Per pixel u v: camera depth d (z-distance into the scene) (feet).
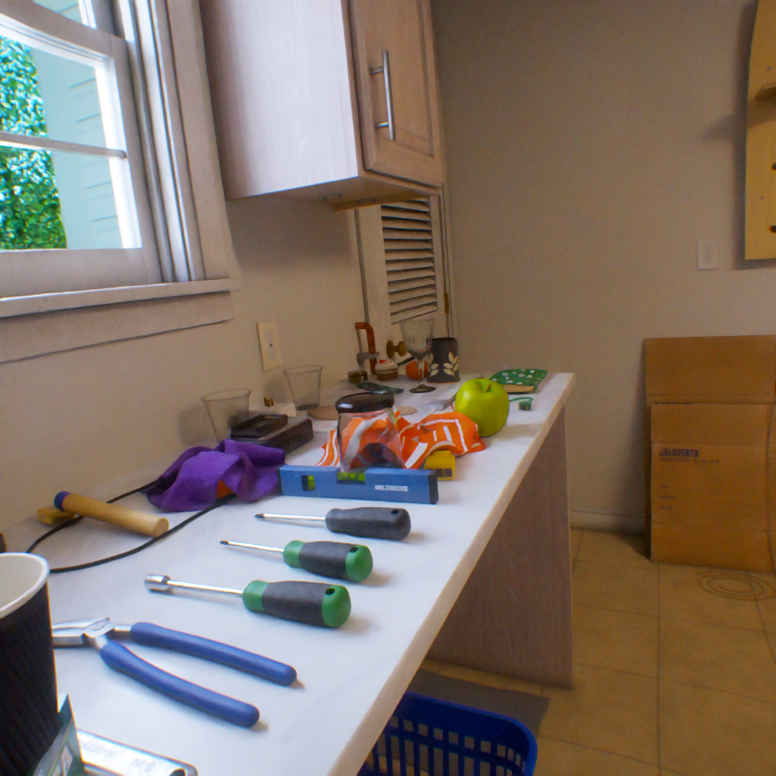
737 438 6.768
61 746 0.975
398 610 1.623
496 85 7.359
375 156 3.444
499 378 4.307
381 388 4.635
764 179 6.210
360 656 1.444
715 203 6.591
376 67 3.457
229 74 3.611
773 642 5.417
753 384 6.742
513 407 3.681
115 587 1.900
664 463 7.116
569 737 4.593
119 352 3.089
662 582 6.614
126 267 3.341
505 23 7.136
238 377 3.970
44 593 0.891
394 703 1.369
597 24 6.696
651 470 7.179
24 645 0.838
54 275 2.928
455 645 5.567
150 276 3.502
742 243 6.560
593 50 6.779
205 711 1.297
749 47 6.136
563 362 7.774
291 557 1.893
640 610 6.146
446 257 7.882
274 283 4.349
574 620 6.111
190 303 3.501
